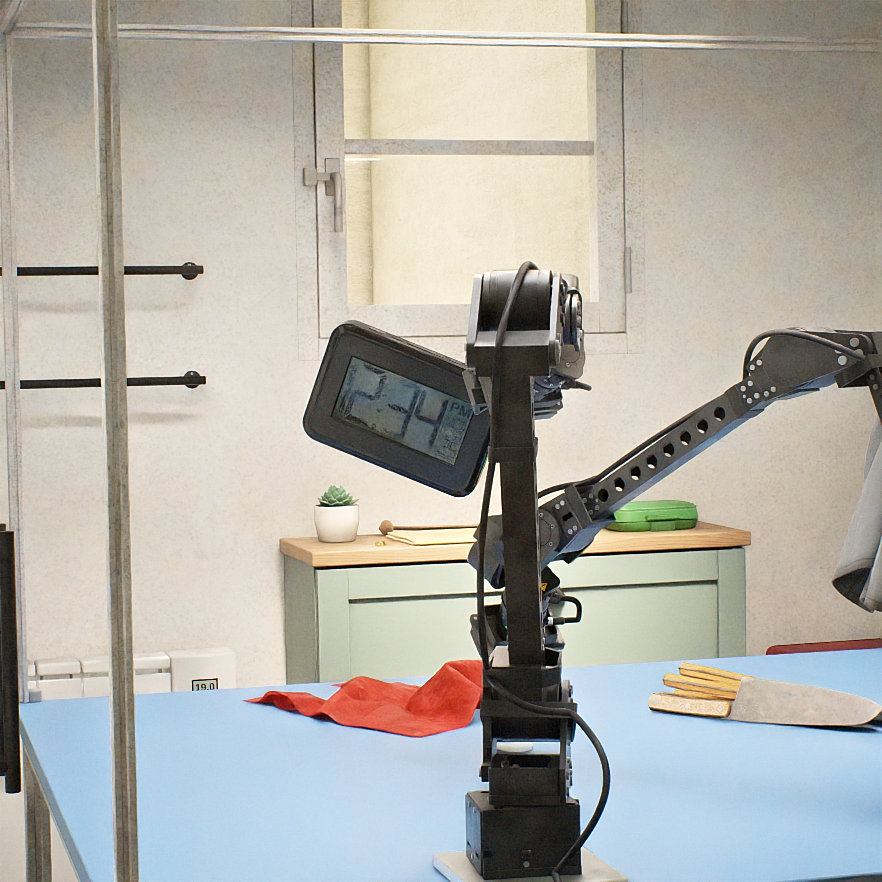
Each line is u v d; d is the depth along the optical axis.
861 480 4.347
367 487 4.052
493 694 2.070
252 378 3.980
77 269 3.798
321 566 3.735
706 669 3.003
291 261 3.992
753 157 4.249
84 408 3.894
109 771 2.619
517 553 2.028
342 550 3.752
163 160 3.916
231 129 3.949
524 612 2.049
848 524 4.343
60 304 3.874
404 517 4.076
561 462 4.161
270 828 2.305
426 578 3.795
